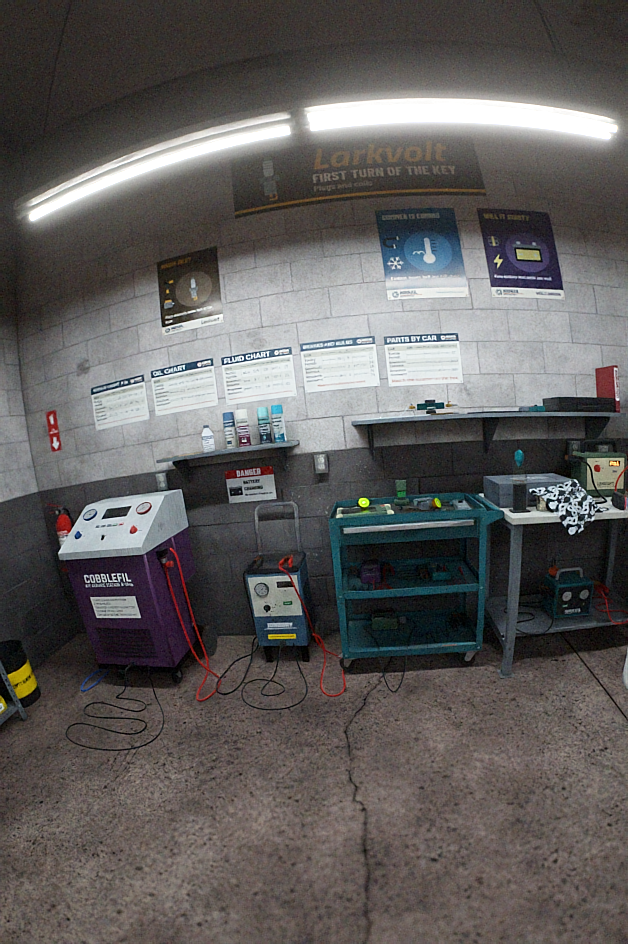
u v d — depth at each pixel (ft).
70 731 5.933
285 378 7.333
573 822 3.509
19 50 2.643
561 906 2.570
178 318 7.122
